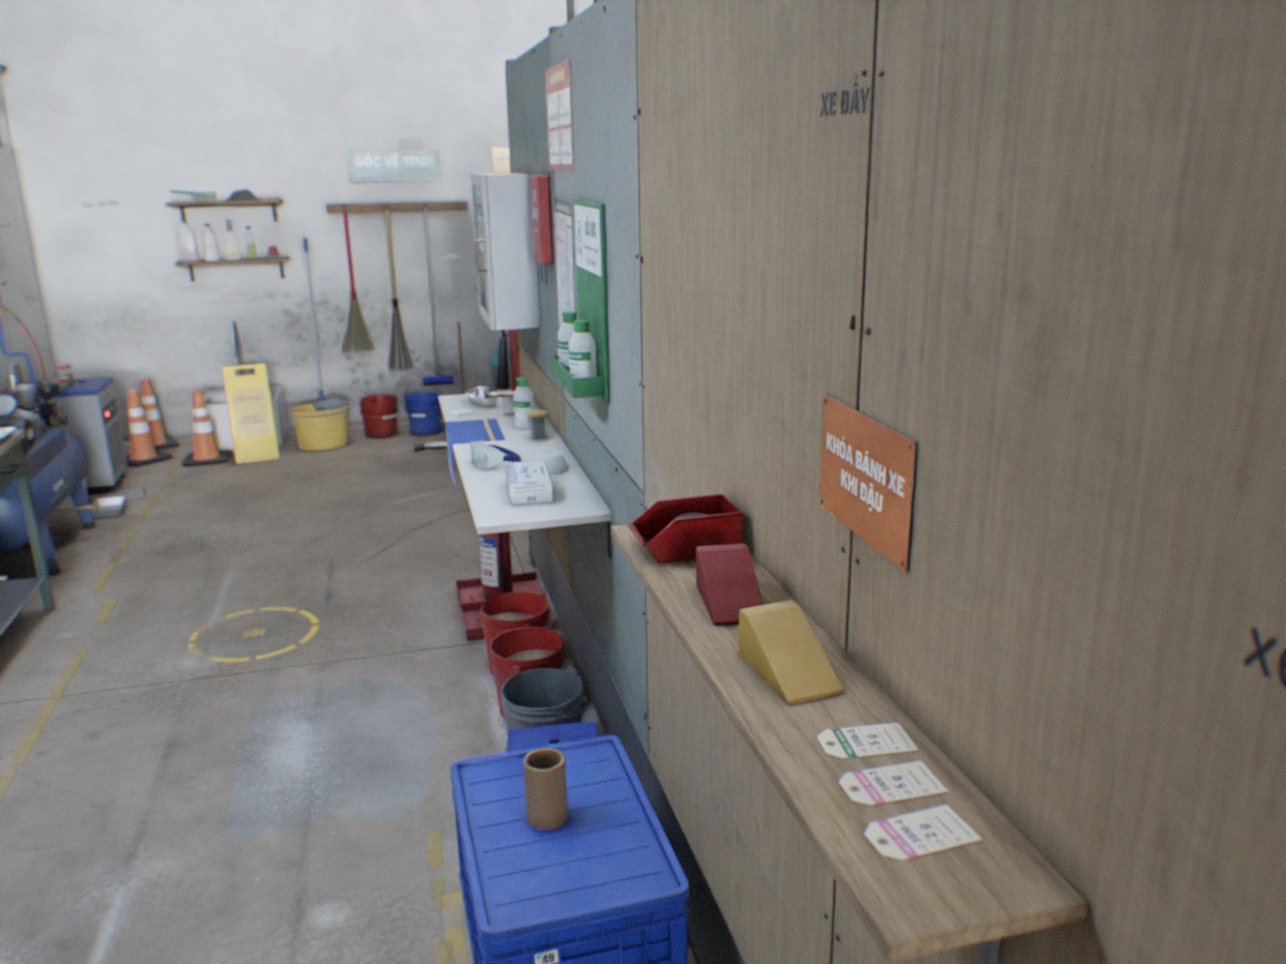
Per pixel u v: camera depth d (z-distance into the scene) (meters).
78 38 6.366
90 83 6.451
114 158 6.603
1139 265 0.794
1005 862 0.979
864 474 1.286
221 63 6.604
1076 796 0.931
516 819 2.267
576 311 3.133
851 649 1.383
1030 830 1.008
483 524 2.791
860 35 1.201
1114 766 0.876
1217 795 0.765
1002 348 0.981
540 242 3.439
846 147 1.263
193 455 6.650
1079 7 0.833
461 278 7.381
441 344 7.479
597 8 2.497
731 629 1.470
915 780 1.107
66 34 6.344
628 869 2.106
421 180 7.114
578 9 7.059
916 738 1.189
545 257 3.450
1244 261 0.697
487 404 4.090
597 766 2.464
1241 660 0.731
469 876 2.087
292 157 6.868
